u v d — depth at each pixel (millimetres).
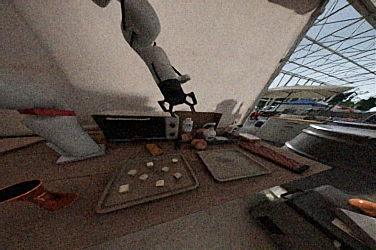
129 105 668
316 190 479
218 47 559
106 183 234
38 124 217
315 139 660
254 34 553
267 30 559
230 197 220
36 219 158
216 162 349
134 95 631
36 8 336
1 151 312
